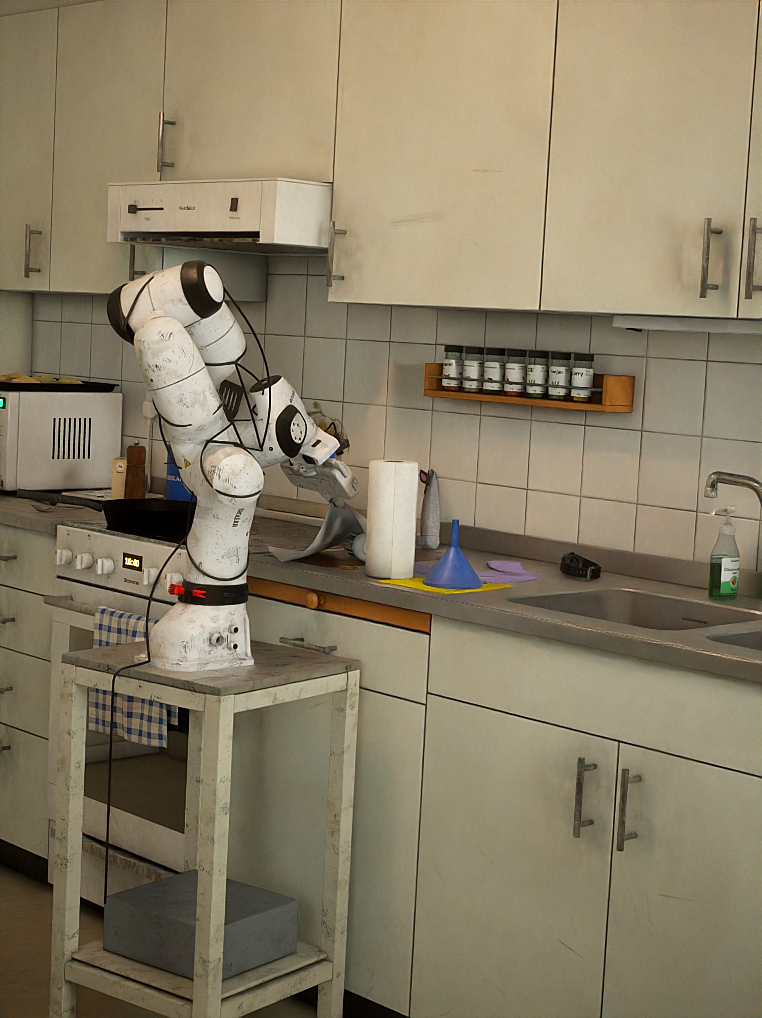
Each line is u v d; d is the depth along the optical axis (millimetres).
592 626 3046
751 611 3346
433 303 3642
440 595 3331
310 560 3720
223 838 3081
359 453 4312
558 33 3385
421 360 4153
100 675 3211
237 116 4063
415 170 3666
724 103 3123
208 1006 3094
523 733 3169
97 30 4436
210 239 3923
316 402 4416
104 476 4883
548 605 3434
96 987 3256
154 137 4285
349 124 3801
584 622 3103
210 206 3905
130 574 3970
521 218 3466
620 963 3029
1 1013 3582
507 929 3211
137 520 4067
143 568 3935
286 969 3289
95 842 4075
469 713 3261
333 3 3825
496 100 3502
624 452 3738
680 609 3458
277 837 3657
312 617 3559
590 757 3062
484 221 3535
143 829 3959
